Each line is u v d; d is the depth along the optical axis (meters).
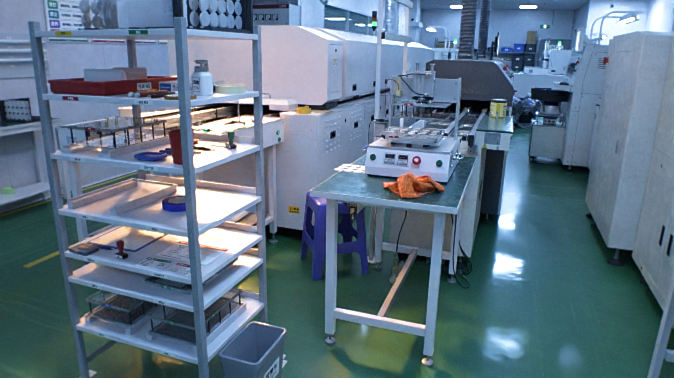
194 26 1.463
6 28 3.676
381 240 2.891
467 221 2.871
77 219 2.783
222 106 3.710
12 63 3.749
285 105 3.281
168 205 1.627
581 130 5.429
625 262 3.117
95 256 1.636
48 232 3.417
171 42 3.644
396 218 3.021
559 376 1.977
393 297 2.270
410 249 2.846
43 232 3.415
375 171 2.194
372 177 2.184
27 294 2.537
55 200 1.614
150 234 1.838
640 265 2.804
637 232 2.944
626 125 2.909
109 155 1.519
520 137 7.992
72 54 4.295
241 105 3.633
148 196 1.712
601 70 5.209
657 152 2.721
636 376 1.974
